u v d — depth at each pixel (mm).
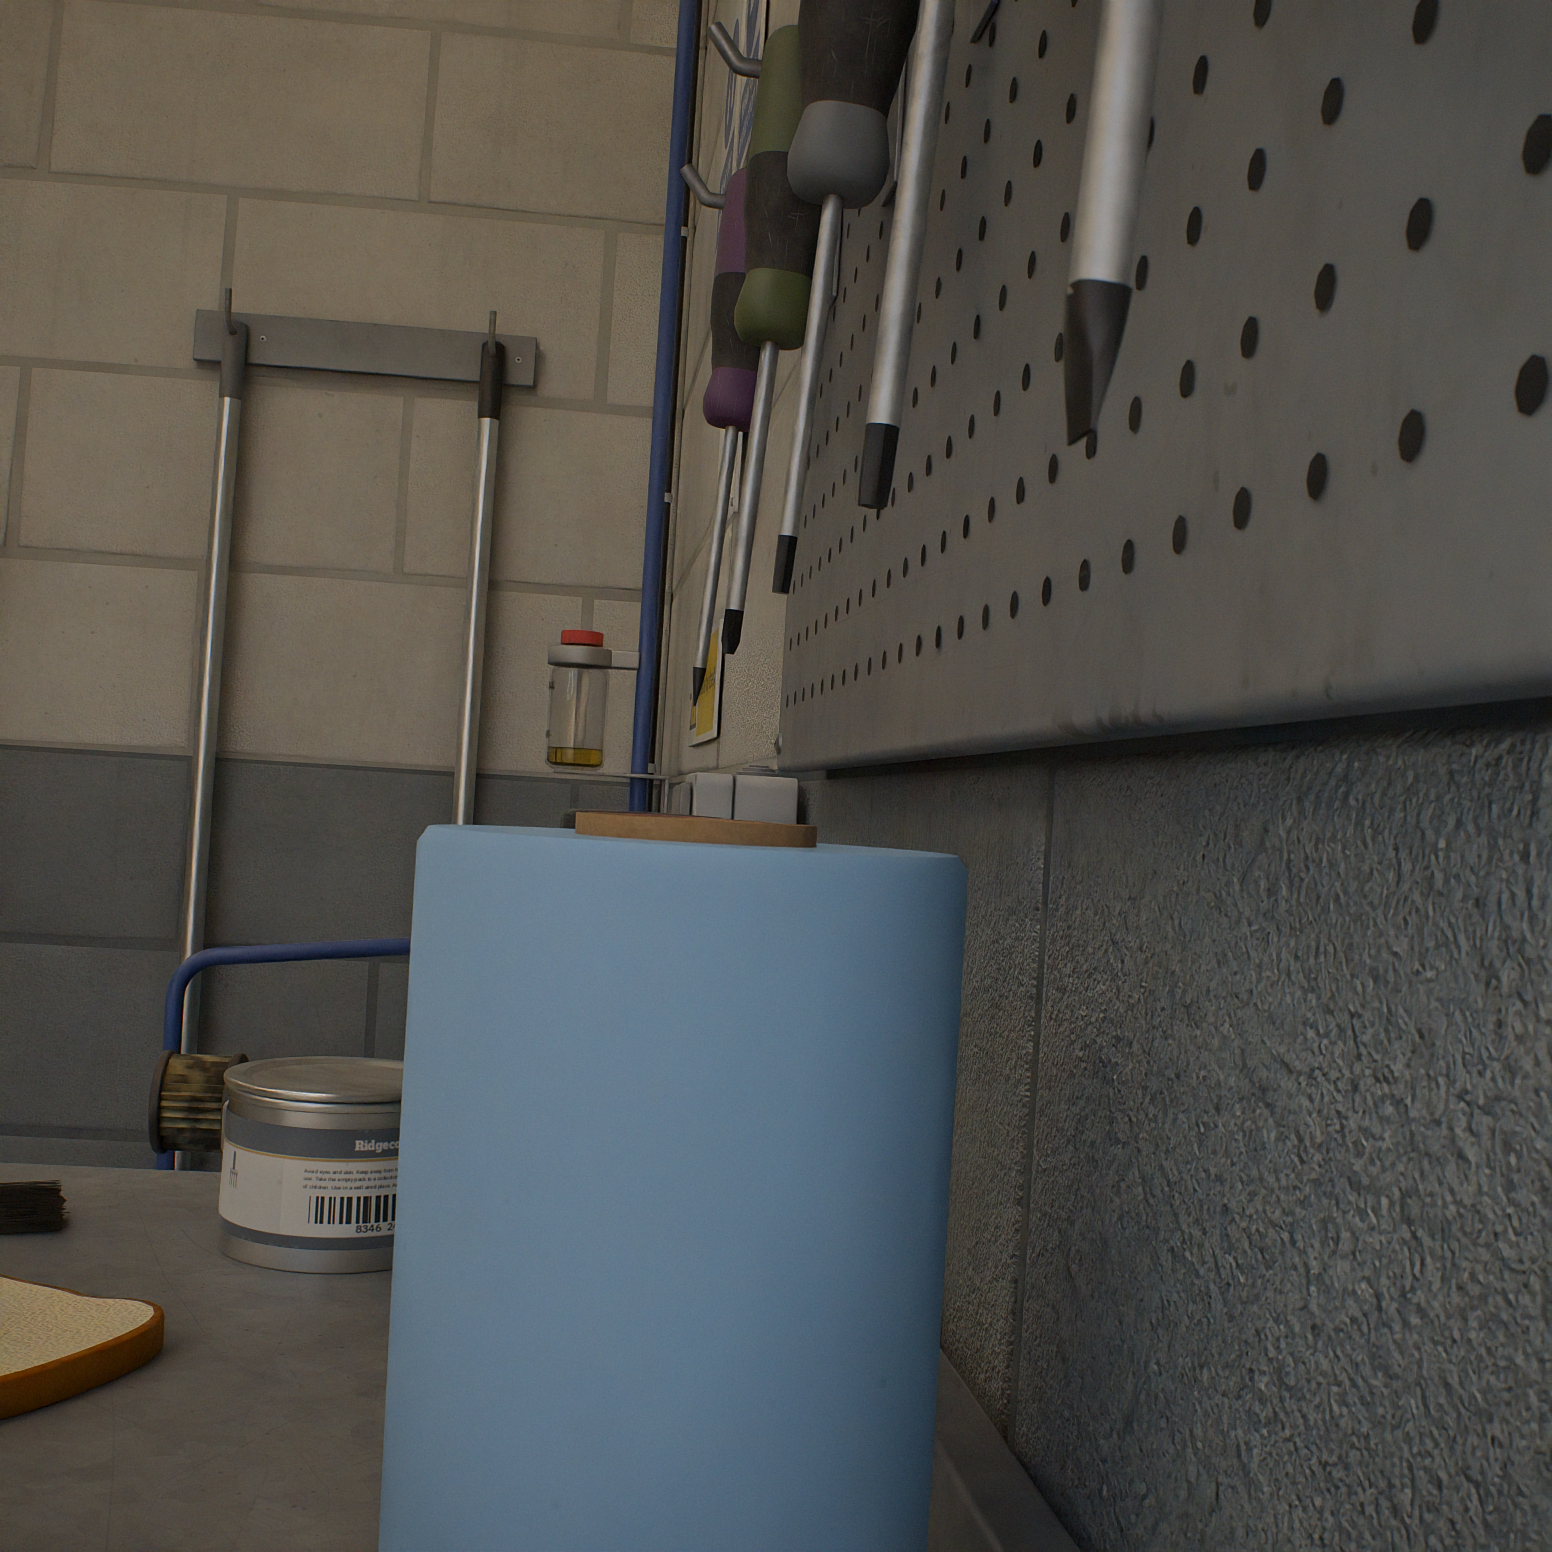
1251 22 249
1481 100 181
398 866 2000
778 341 539
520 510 2023
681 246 1874
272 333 1974
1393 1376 222
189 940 1923
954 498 433
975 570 405
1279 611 228
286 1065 765
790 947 274
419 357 1995
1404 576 193
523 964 276
